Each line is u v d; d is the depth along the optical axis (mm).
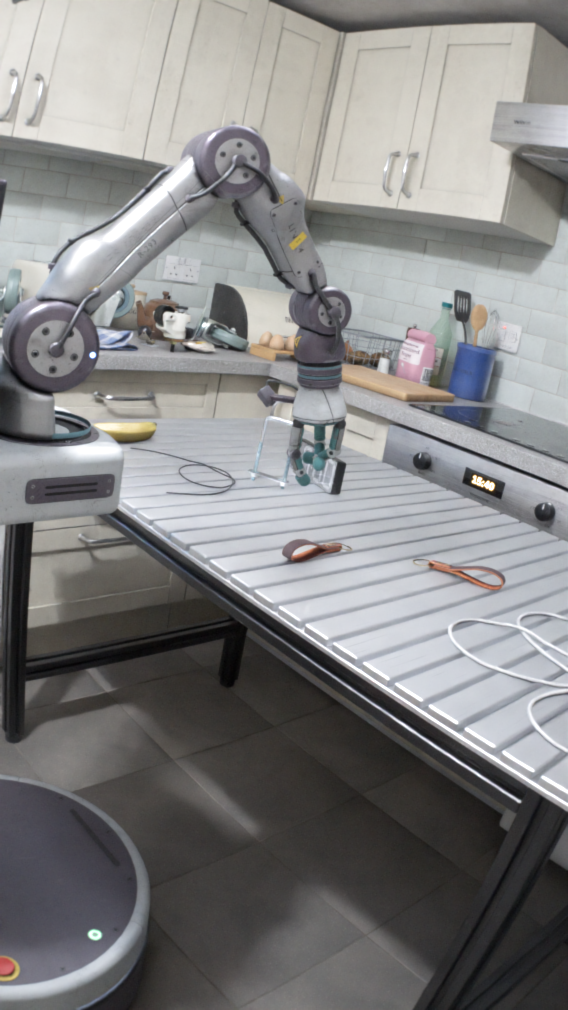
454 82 1906
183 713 1983
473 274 2303
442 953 1306
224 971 1194
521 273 2175
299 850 1555
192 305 2607
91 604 2065
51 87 1675
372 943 1316
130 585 2146
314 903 1405
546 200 1971
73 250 781
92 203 2206
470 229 2216
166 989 1127
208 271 2596
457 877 1534
